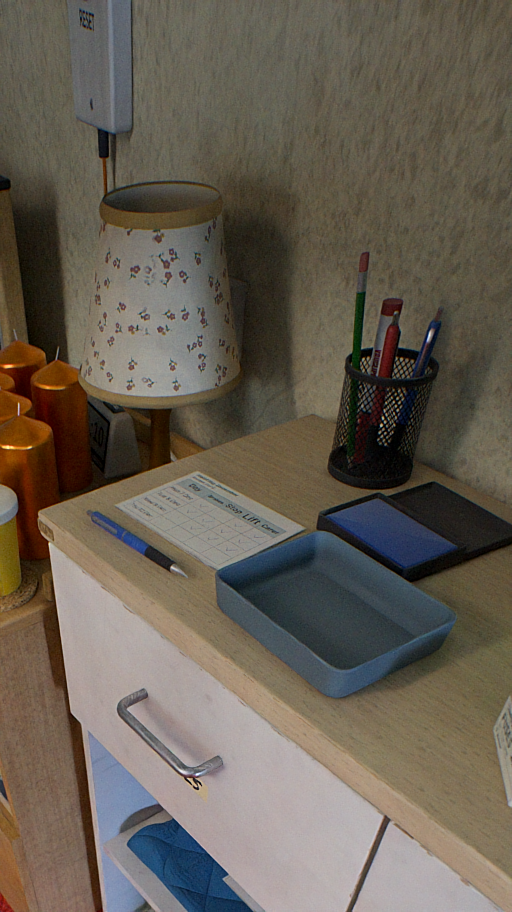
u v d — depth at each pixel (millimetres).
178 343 708
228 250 798
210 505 662
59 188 983
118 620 644
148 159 839
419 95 607
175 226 649
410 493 662
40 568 846
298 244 726
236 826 644
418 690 501
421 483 682
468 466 692
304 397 813
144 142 835
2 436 757
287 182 710
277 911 659
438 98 598
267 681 512
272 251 753
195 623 557
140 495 677
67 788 1044
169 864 992
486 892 422
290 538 627
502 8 566
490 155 580
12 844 1056
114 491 688
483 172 585
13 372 908
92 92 837
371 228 661
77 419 888
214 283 693
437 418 693
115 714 750
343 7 639
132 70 819
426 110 605
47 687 889
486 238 595
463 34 582
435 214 617
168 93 789
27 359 904
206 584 588
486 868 413
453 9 585
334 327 736
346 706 494
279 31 682
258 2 692
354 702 496
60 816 1079
